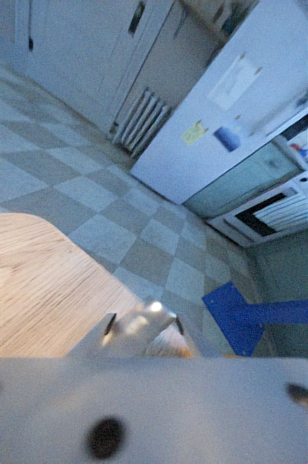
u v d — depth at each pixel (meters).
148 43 1.179
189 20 1.067
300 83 0.775
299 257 1.305
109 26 1.178
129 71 1.316
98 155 1.347
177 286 0.899
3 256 0.182
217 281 1.150
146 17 1.102
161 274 0.889
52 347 0.158
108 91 1.463
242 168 1.194
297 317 0.764
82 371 0.050
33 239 0.212
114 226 0.921
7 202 0.663
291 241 1.463
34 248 0.206
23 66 1.464
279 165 1.105
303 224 1.371
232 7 0.936
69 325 0.176
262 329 1.066
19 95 1.249
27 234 0.212
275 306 0.842
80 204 0.882
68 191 0.894
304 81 0.768
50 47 1.344
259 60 0.755
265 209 1.294
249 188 1.299
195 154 1.132
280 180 1.190
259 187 1.266
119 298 0.227
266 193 1.253
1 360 0.055
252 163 1.153
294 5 0.633
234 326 0.933
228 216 1.501
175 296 0.845
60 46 1.324
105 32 1.204
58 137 1.182
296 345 0.924
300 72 0.751
